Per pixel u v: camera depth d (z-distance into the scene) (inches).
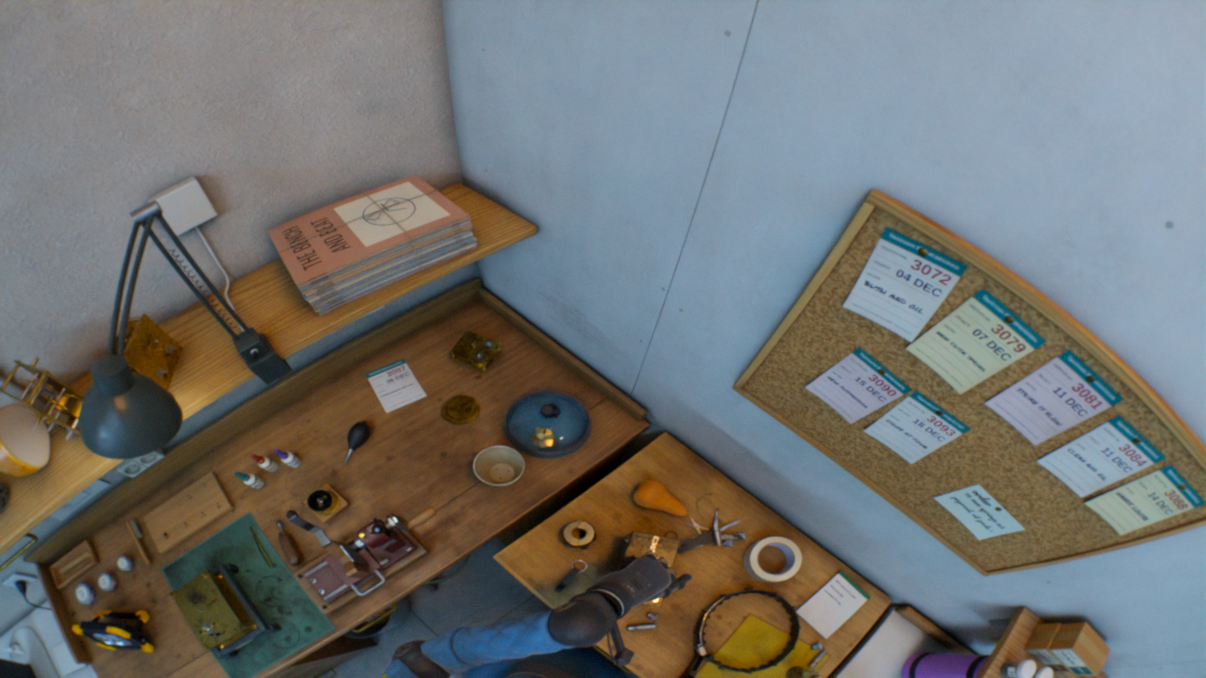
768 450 31.94
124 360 12.76
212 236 24.41
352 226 26.92
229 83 17.58
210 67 15.97
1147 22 3.71
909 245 14.76
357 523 34.30
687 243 24.16
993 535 19.23
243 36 15.76
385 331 43.28
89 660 20.28
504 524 35.52
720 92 16.10
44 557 24.20
